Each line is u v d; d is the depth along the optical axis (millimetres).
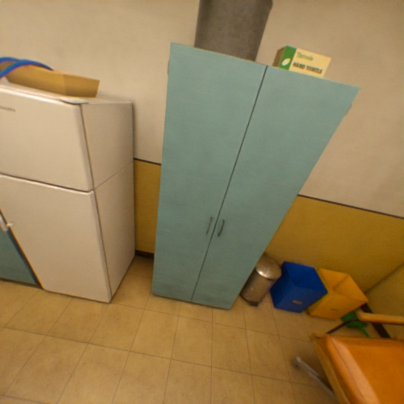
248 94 750
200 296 1642
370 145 1231
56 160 845
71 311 1506
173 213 1138
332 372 1053
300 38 973
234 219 1118
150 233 1903
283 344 1614
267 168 917
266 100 755
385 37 940
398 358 1063
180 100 786
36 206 1021
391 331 1780
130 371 1268
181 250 1323
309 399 1330
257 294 1791
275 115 783
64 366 1224
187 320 1626
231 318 1718
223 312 1752
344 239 1698
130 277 1870
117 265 1582
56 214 1040
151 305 1674
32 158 851
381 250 1728
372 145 1230
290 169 909
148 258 2118
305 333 1736
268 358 1500
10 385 1108
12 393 1084
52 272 1389
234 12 682
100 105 874
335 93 720
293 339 1668
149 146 1384
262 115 787
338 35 953
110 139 1029
